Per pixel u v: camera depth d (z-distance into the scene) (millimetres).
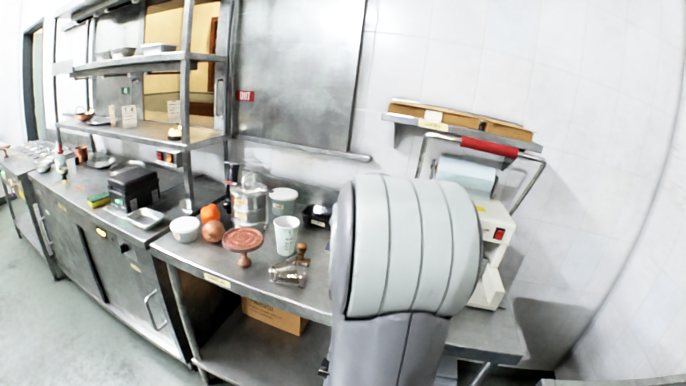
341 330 187
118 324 1307
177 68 949
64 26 1356
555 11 733
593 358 927
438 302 162
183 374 1154
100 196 970
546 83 837
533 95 867
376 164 1127
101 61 950
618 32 663
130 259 980
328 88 1042
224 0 1022
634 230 867
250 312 1355
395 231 157
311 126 1112
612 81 739
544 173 942
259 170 1292
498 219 739
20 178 1088
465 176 878
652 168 766
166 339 1134
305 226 1062
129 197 924
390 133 1071
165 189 1200
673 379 338
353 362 178
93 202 925
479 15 831
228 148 1213
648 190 797
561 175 922
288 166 1242
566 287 1049
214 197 1193
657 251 720
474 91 930
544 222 999
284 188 1167
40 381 752
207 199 1166
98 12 1034
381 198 167
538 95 861
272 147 1233
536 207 992
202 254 810
